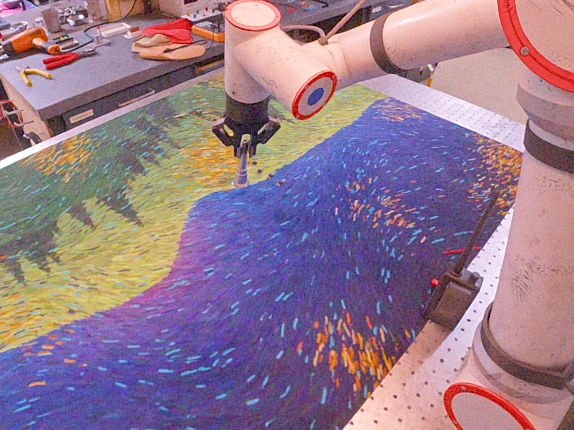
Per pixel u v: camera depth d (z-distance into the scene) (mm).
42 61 1477
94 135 1093
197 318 676
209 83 1331
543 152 260
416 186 944
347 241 812
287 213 870
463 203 902
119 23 1747
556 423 378
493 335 380
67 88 1296
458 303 596
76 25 1789
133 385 586
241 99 638
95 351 624
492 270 760
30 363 602
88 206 878
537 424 362
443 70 3594
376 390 588
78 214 858
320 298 710
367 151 1047
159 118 1160
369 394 583
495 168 1004
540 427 362
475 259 780
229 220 852
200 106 1214
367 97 1271
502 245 808
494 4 368
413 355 631
